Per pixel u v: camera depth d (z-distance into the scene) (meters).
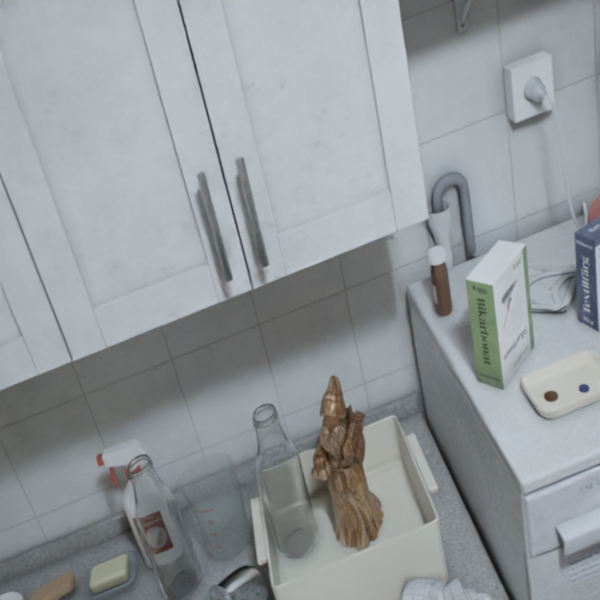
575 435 0.984
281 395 1.517
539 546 0.993
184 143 0.954
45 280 0.990
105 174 0.959
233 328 1.439
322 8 0.930
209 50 0.916
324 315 1.465
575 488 0.965
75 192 0.961
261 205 1.005
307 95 0.968
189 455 1.532
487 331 1.073
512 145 1.399
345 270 1.435
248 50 0.933
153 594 1.393
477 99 1.352
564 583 1.035
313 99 0.971
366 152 1.012
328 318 1.469
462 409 1.193
